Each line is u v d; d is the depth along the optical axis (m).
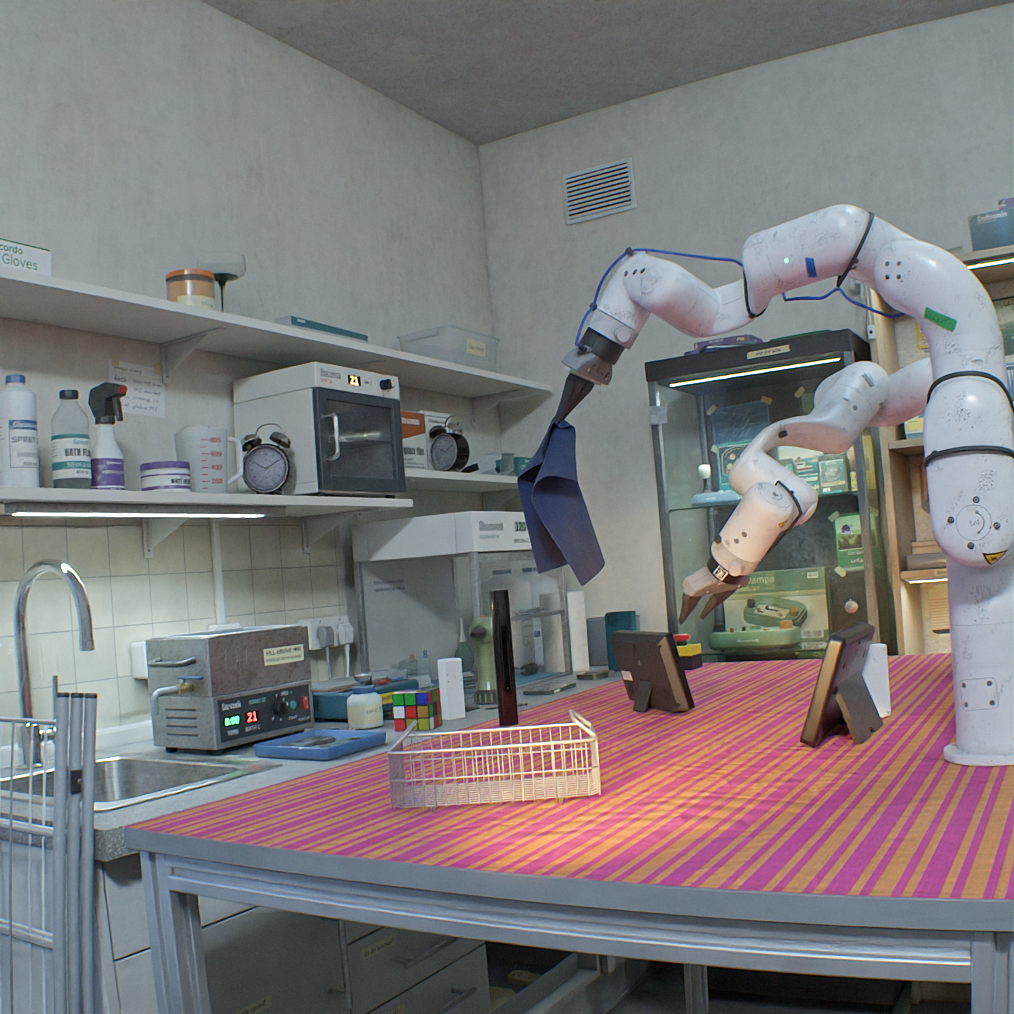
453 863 0.925
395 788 1.156
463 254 3.303
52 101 1.999
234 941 1.469
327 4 2.464
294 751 1.727
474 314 3.326
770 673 2.169
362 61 2.783
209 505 1.984
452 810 1.140
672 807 1.072
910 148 2.722
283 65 2.628
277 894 1.034
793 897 0.759
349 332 2.534
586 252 3.237
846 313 2.820
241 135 2.476
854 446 2.430
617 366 3.181
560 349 3.283
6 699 1.806
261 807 1.215
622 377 3.172
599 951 0.851
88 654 1.973
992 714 1.105
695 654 2.398
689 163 3.060
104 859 1.260
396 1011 1.763
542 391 3.234
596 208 3.209
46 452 1.942
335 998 1.637
